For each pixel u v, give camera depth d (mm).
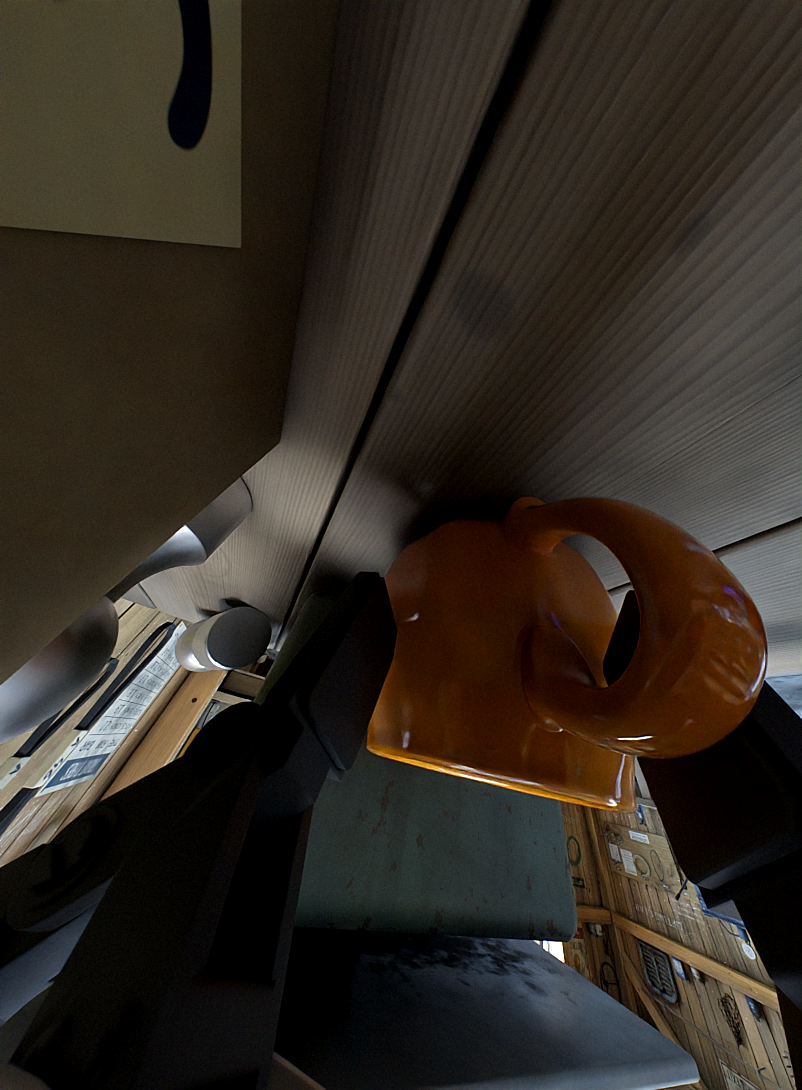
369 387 88
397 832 123
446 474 108
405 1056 84
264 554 183
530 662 60
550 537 78
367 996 102
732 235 53
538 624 69
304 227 61
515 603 73
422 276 70
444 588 80
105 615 88
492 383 81
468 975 127
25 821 606
